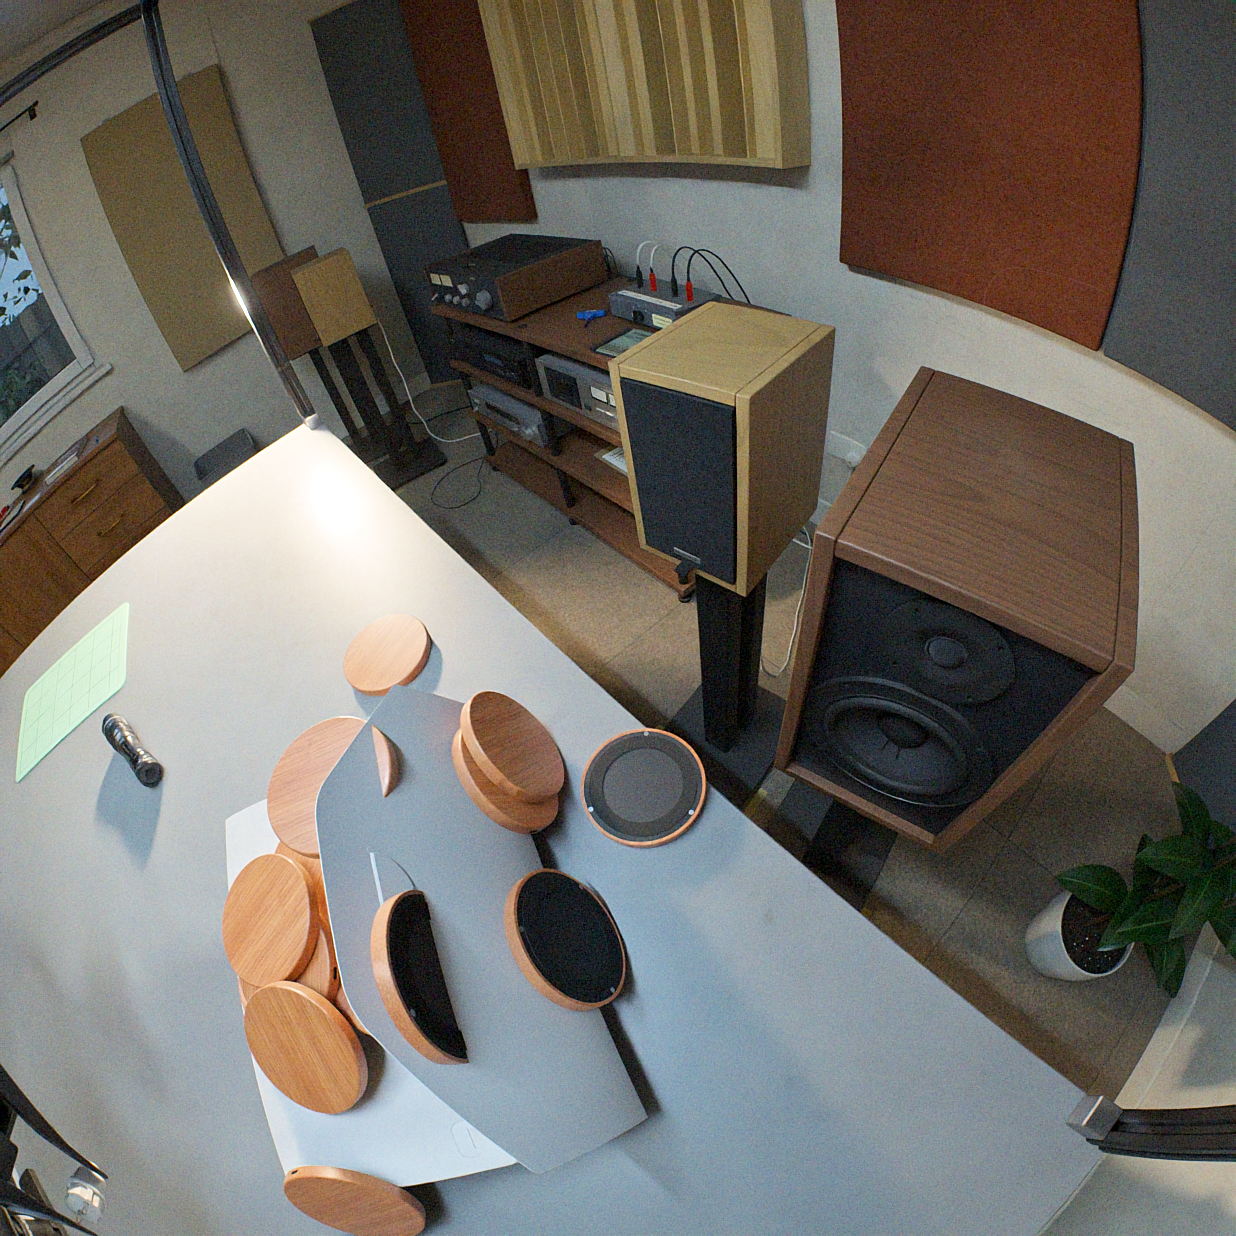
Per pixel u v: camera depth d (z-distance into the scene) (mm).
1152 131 351
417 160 1719
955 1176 221
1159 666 948
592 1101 251
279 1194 241
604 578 1617
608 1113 251
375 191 1809
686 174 1140
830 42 657
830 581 359
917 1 455
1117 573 277
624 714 485
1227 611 741
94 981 349
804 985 331
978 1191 208
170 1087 291
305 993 278
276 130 1405
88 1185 111
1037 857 961
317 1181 210
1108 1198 355
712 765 1198
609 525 1650
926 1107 261
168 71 368
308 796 322
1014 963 844
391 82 1425
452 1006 246
